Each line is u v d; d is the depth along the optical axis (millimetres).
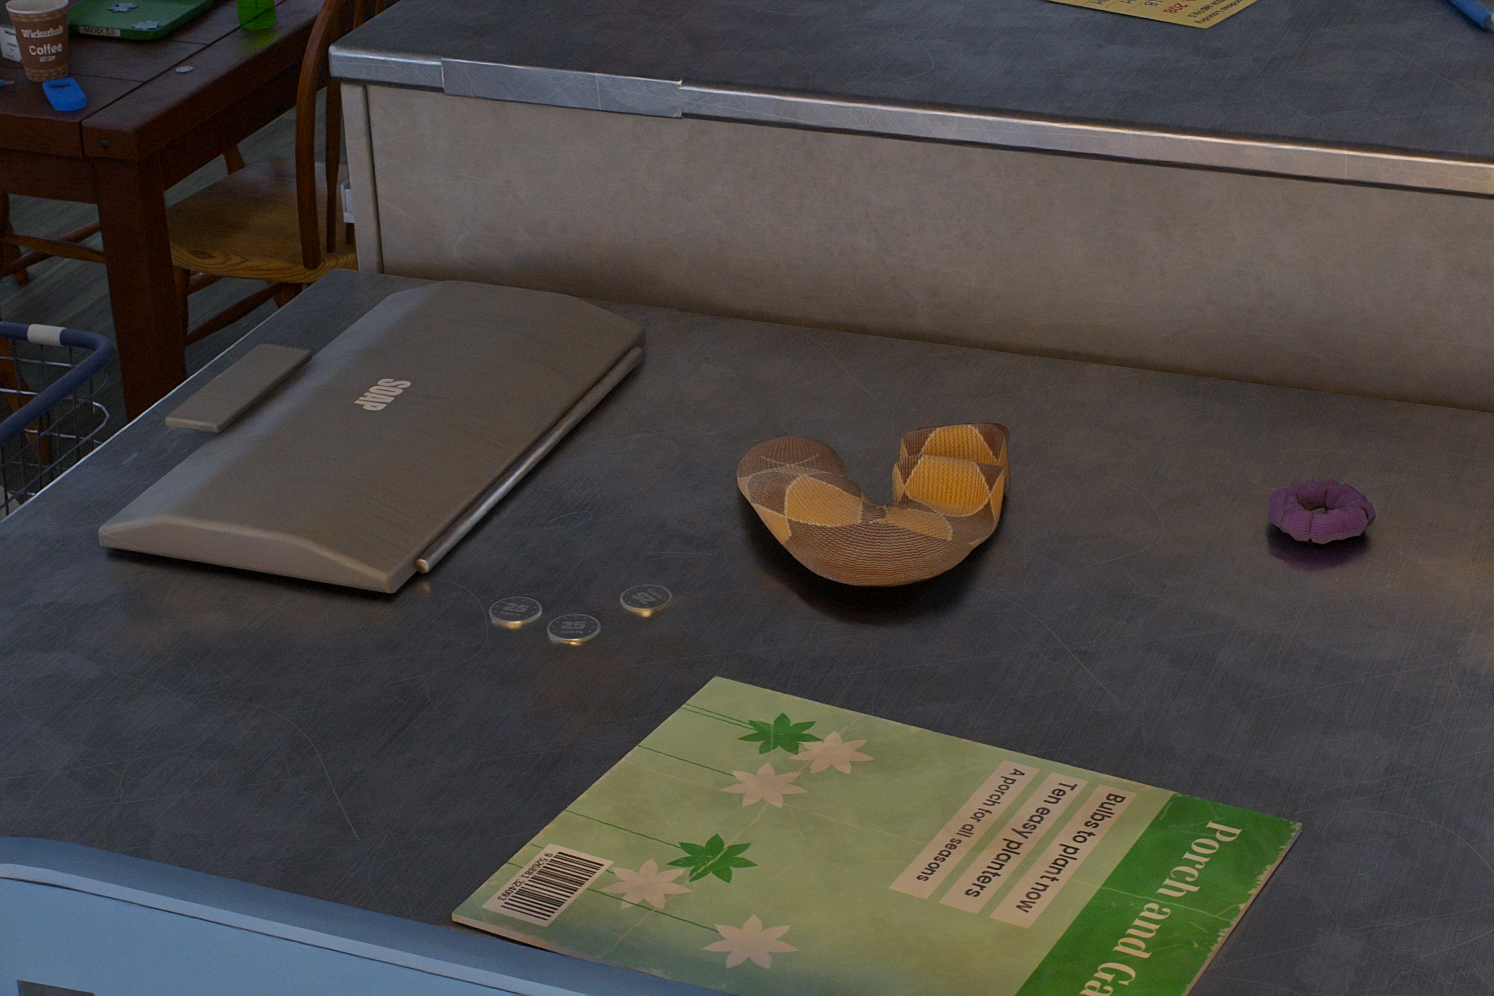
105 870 856
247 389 1560
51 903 859
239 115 4522
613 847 1194
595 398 1571
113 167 4263
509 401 1545
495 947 817
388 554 1405
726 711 1289
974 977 1111
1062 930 1136
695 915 1151
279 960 833
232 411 1536
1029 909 1149
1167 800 1215
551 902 1162
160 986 854
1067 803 1215
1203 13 1727
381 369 1568
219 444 1512
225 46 4505
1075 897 1155
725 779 1238
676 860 1185
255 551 1412
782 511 1416
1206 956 1119
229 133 4502
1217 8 1735
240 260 4567
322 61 4737
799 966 1119
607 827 1208
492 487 1477
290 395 1555
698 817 1213
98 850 866
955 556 1388
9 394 4928
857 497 1431
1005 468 1475
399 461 1474
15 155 4329
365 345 1600
